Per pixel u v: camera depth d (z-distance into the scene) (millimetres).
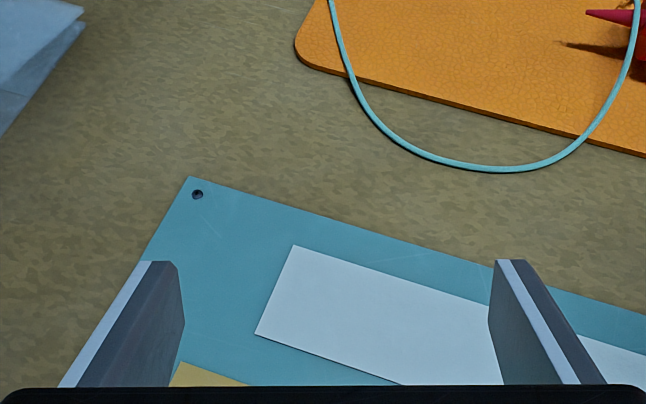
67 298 298
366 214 328
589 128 352
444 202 334
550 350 119
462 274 307
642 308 304
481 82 375
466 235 323
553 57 388
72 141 349
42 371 280
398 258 310
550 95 371
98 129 354
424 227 325
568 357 117
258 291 299
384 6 409
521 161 350
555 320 129
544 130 361
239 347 284
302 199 332
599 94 372
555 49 392
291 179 339
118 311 132
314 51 385
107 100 365
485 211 331
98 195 330
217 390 92
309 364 281
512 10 410
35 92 367
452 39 394
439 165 347
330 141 353
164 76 376
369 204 332
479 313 295
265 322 290
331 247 313
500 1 414
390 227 324
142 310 133
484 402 90
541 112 363
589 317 296
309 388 92
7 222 320
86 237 316
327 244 313
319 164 345
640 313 303
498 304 154
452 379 278
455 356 283
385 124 361
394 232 323
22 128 352
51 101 364
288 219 321
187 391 92
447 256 312
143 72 378
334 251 311
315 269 305
